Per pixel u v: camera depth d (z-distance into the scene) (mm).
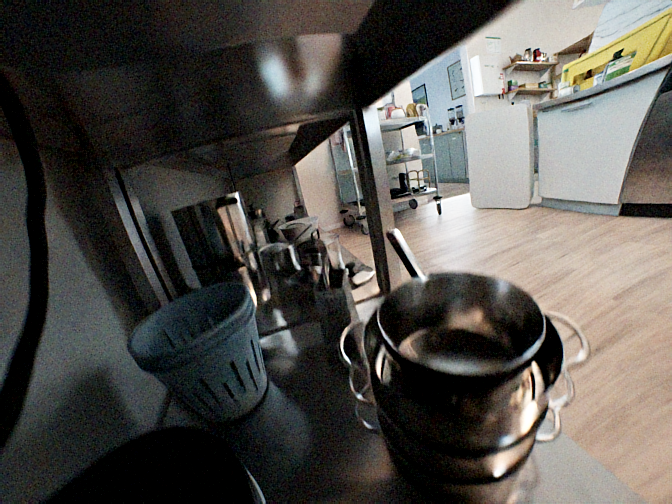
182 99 415
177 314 459
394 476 270
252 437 362
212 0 197
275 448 339
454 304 308
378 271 725
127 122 395
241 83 431
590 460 231
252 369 402
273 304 806
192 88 385
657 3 1293
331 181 2378
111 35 206
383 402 222
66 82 263
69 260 345
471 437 159
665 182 1056
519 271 996
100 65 238
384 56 386
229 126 458
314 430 359
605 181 1250
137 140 411
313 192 2359
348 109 517
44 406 261
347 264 866
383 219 599
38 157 190
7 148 302
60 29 195
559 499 211
